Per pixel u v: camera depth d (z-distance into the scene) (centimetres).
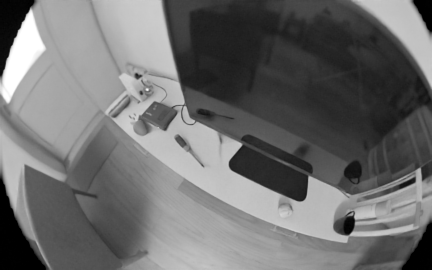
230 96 28.7
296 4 9.6
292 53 15.0
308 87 17.5
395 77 6.5
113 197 71.9
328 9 7.8
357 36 7.8
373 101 11.4
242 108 29.8
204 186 41.8
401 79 5.7
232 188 41.7
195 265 53.6
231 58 20.9
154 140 50.1
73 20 32.0
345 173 26.1
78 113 89.0
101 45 70.7
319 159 28.5
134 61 76.6
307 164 33.0
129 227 62.1
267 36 15.0
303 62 15.1
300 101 20.3
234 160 46.0
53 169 52.0
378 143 14.3
